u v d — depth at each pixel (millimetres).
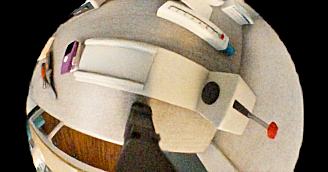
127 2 65
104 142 1139
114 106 154
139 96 158
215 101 131
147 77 140
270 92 100
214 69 165
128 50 109
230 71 173
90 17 54
